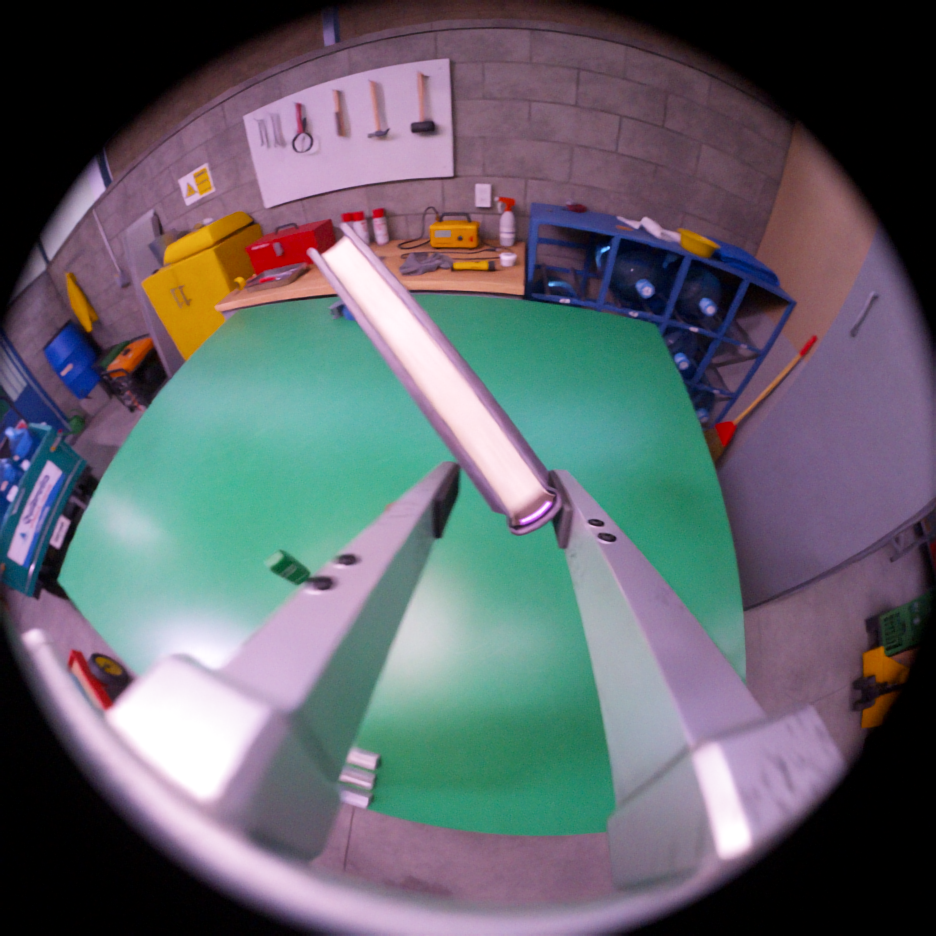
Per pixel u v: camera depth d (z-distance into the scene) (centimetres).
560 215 98.2
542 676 38.7
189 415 71.1
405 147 95.2
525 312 90.9
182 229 120.0
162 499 55.4
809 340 73.8
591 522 6.0
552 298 116.6
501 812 27.3
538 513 7.5
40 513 72.0
